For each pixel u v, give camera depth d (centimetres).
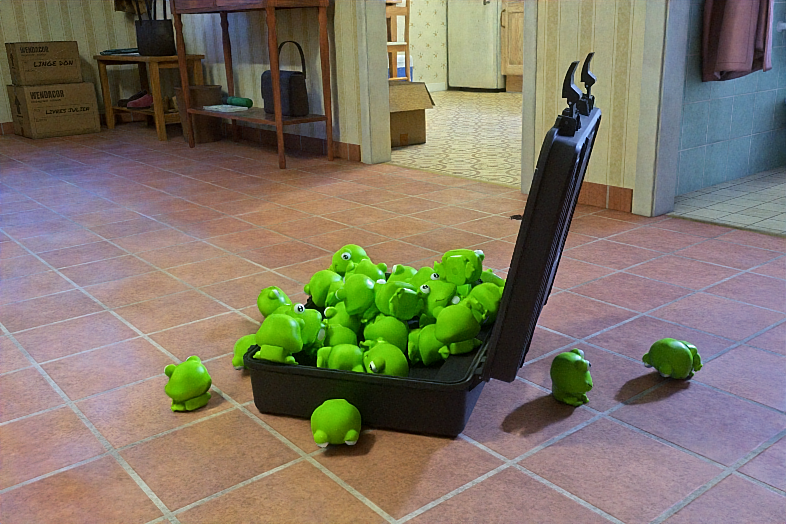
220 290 176.9
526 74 253.8
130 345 147.4
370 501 96.4
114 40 501.6
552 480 99.6
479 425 113.7
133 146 408.3
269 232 226.2
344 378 110.9
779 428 110.4
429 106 375.4
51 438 114.4
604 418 114.6
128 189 295.6
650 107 220.6
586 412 116.5
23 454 110.3
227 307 165.8
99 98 503.3
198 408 121.8
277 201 266.7
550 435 110.4
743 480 98.4
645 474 100.3
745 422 112.3
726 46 231.5
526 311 100.2
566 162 93.0
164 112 430.2
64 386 131.1
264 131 399.7
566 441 108.7
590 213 235.6
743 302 158.8
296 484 100.6
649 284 171.3
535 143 258.6
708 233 209.7
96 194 288.2
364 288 127.9
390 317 124.5
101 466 106.5
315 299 138.0
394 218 237.7
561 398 119.5
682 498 95.1
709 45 242.7
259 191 284.2
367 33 317.1
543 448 107.1
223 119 435.4
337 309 132.2
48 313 165.9
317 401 114.6
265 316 153.6
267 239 218.7
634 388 123.5
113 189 296.6
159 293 176.3
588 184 243.8
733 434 109.2
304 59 335.7
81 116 461.8
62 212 260.6
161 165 347.0
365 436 111.7
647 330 146.2
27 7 466.3
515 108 527.9
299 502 96.7
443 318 117.2
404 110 366.9
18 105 452.4
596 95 235.6
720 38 233.1
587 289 169.4
